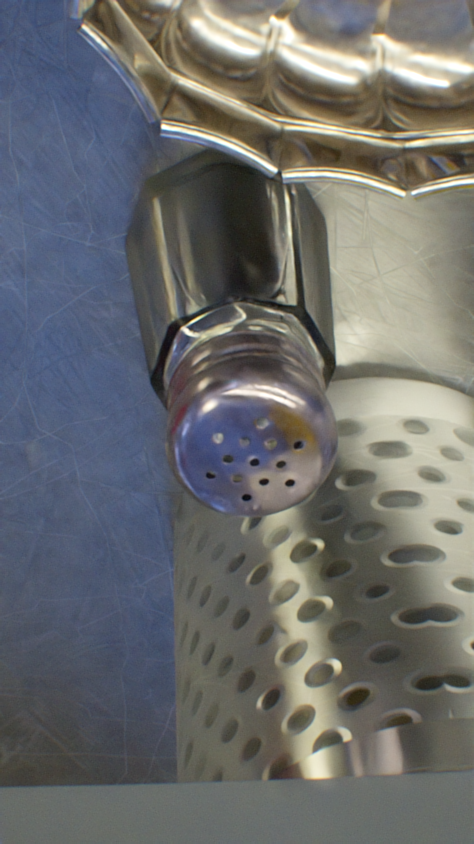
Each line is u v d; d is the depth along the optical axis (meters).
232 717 0.373
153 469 0.465
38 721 0.513
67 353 0.444
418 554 0.485
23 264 0.428
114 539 0.477
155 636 0.497
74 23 0.395
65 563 0.481
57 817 0.091
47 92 0.404
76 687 0.506
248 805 0.092
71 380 0.448
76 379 0.448
